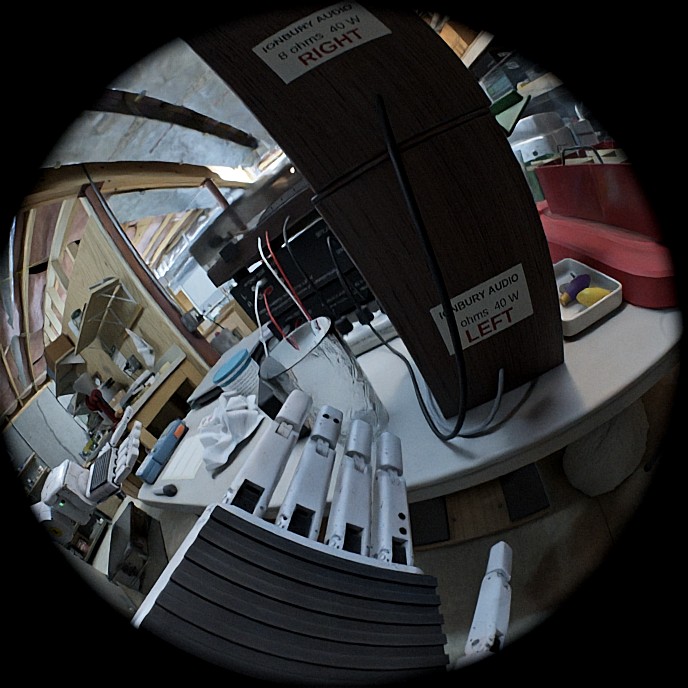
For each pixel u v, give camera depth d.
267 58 0.073
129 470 0.248
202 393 0.666
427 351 0.166
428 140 0.097
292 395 0.136
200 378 1.355
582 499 0.405
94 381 1.592
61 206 0.876
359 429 0.134
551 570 0.317
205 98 0.890
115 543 1.003
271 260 0.477
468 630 0.311
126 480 1.511
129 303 1.167
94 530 1.801
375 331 0.351
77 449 2.463
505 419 0.162
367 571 0.050
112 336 1.340
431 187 0.111
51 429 2.144
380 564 0.057
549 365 0.158
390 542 0.073
